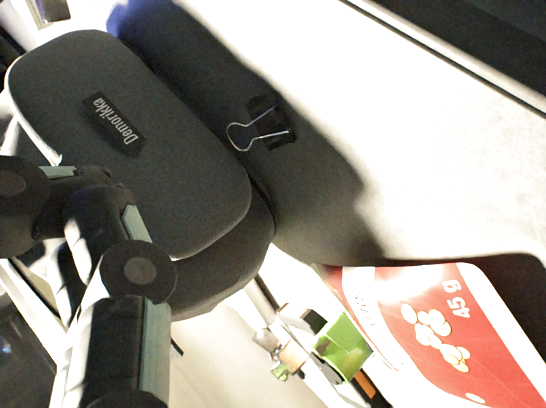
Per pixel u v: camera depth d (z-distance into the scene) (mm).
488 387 200
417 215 202
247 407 708
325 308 386
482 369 194
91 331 94
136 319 97
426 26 141
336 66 179
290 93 217
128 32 326
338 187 239
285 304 467
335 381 332
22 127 281
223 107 284
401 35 147
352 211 244
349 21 159
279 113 227
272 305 530
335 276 268
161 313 103
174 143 262
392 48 152
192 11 238
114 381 86
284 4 179
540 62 133
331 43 173
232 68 244
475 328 185
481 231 176
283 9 182
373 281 230
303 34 182
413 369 237
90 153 250
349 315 296
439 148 165
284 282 430
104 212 113
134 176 248
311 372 607
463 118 148
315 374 595
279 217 332
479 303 178
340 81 183
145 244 113
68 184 128
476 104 141
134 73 280
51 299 780
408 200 200
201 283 273
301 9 174
